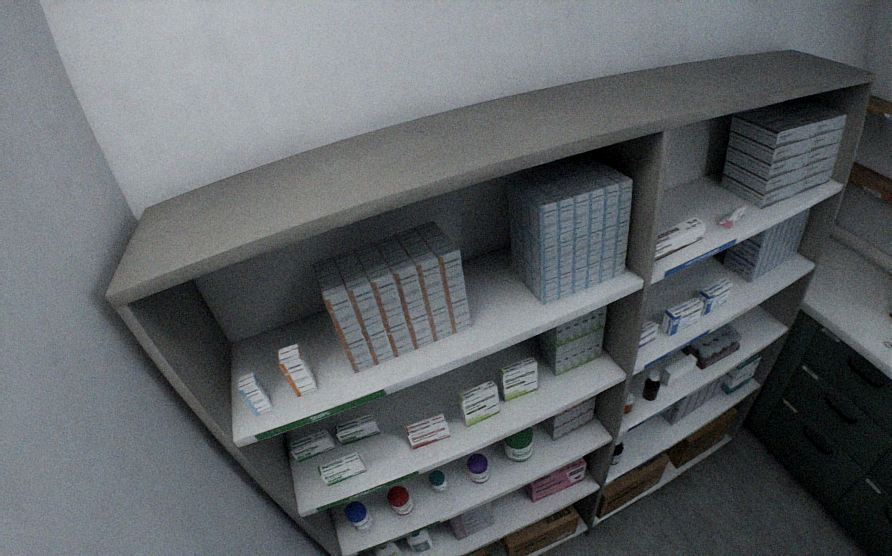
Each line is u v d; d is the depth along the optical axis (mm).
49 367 363
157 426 548
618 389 1105
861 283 1401
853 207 1514
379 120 789
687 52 942
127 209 679
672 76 846
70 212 488
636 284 857
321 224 542
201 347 717
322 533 977
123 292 484
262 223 552
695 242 930
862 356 1208
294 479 940
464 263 997
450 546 1341
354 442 1005
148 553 397
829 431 1405
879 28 1116
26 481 272
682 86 782
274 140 737
